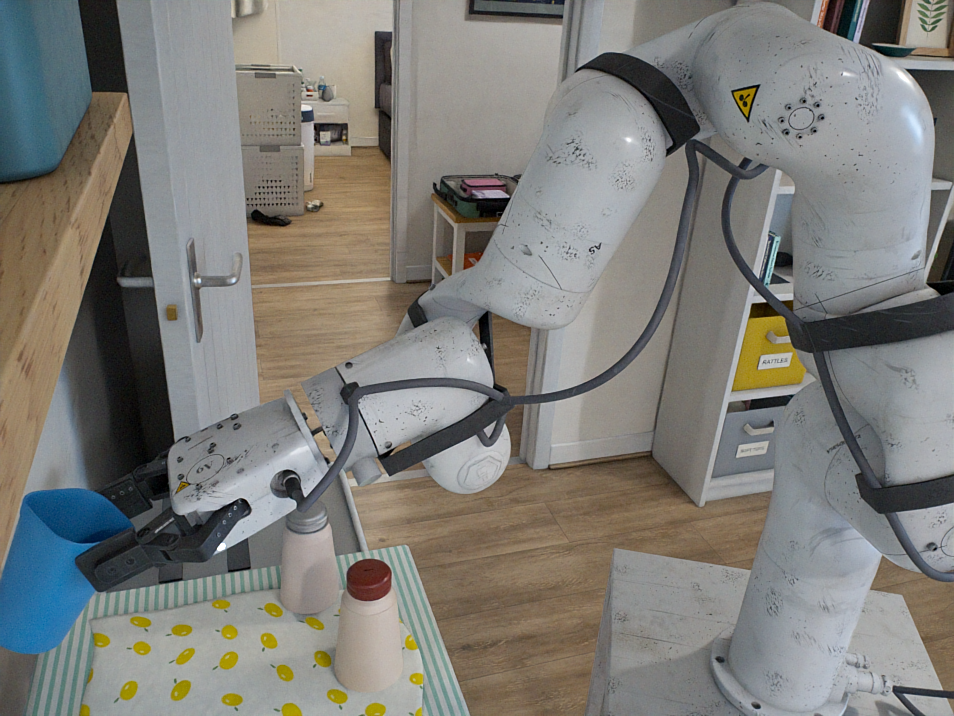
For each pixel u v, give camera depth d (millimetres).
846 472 577
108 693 668
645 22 2018
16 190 314
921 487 505
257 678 692
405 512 2317
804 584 651
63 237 269
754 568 705
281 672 699
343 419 552
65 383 1155
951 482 500
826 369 537
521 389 3040
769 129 455
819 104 436
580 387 548
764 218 2020
